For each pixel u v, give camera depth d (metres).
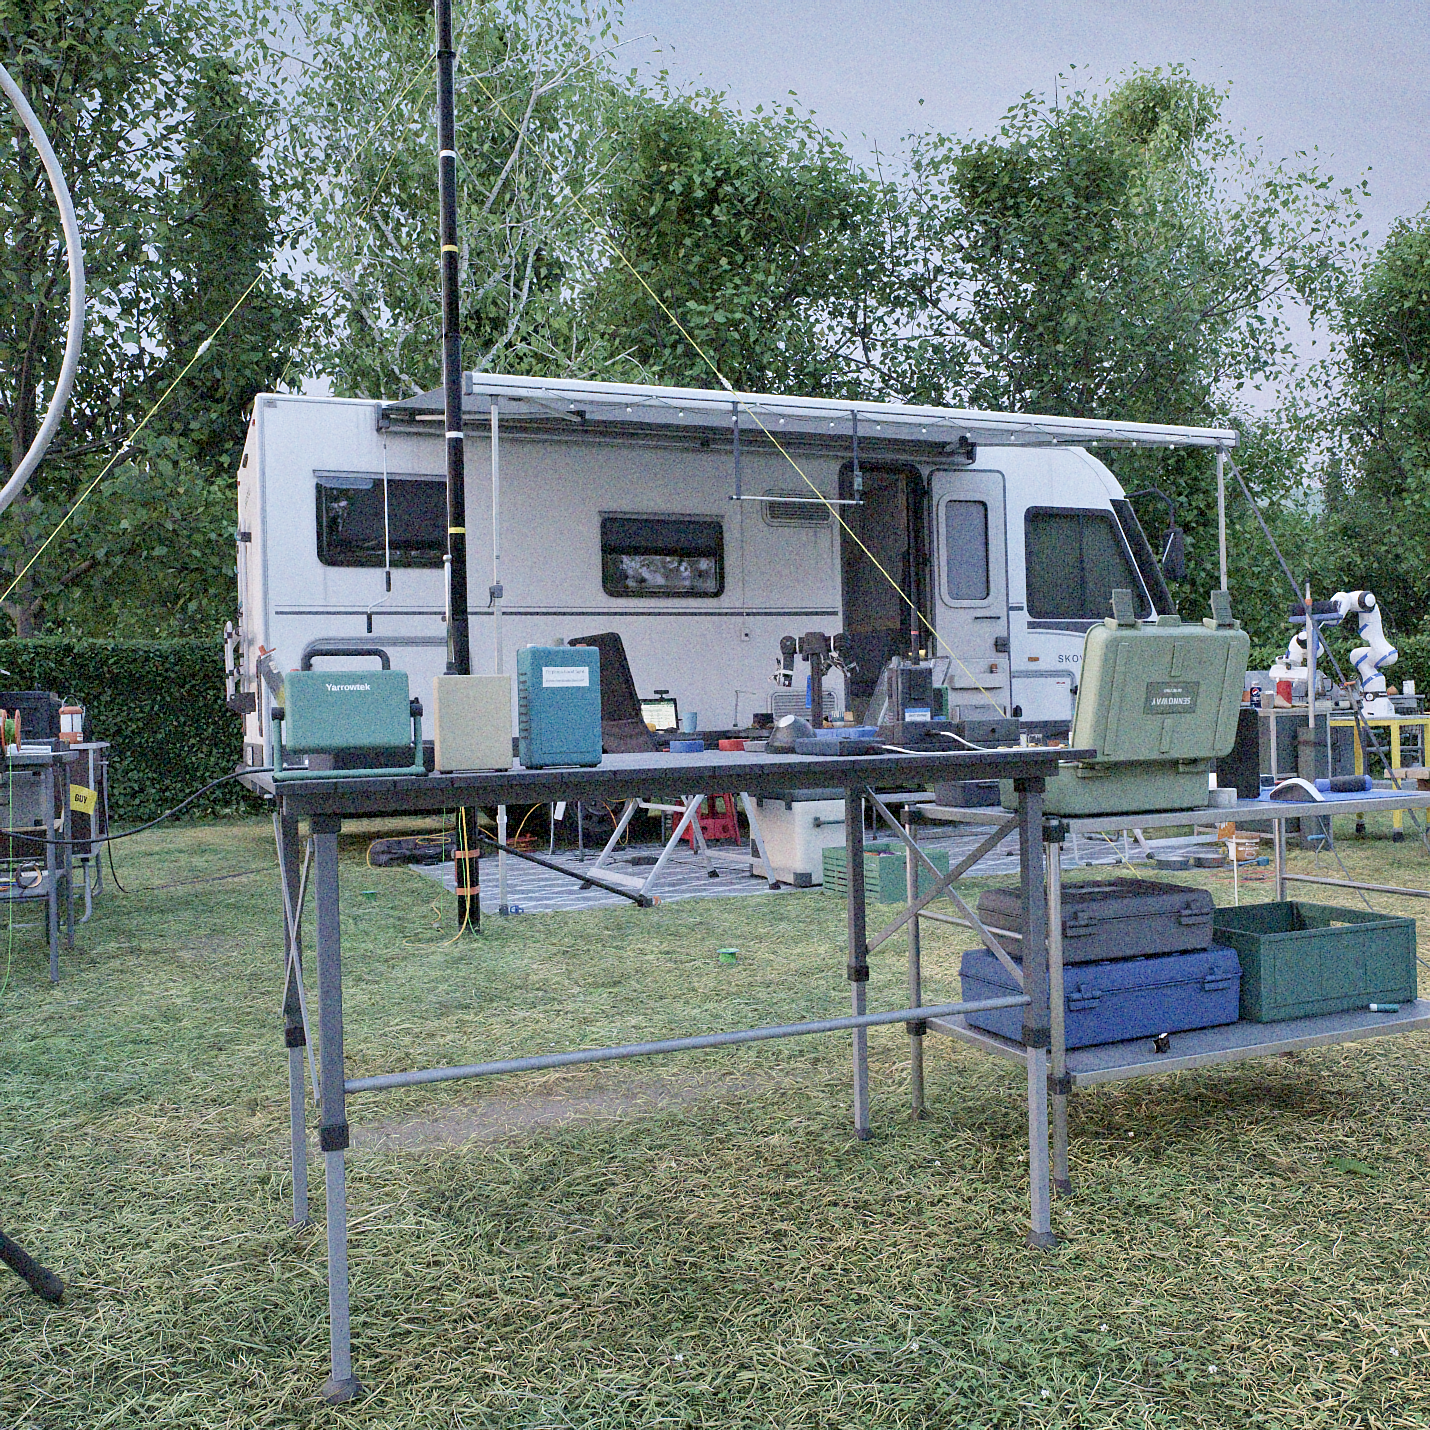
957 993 3.592
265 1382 1.547
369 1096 2.748
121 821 10.774
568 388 5.402
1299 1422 1.412
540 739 1.638
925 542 8.934
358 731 1.498
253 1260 1.888
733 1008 3.477
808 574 8.592
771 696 8.465
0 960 4.532
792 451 8.484
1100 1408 1.455
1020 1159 2.266
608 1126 2.484
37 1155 2.362
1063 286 16.937
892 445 8.772
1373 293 22.607
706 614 8.314
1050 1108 2.484
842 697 8.675
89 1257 1.950
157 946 4.726
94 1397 1.535
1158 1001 2.286
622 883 5.730
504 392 5.299
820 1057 2.958
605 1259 1.901
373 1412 1.489
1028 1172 2.210
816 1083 2.783
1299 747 6.788
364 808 1.536
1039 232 16.657
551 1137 2.458
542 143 16.094
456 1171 2.293
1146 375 18.811
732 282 19.365
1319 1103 2.525
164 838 9.486
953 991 3.632
